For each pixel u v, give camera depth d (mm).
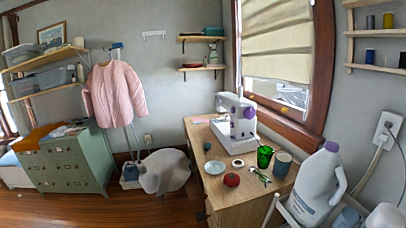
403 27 155
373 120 311
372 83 298
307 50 564
